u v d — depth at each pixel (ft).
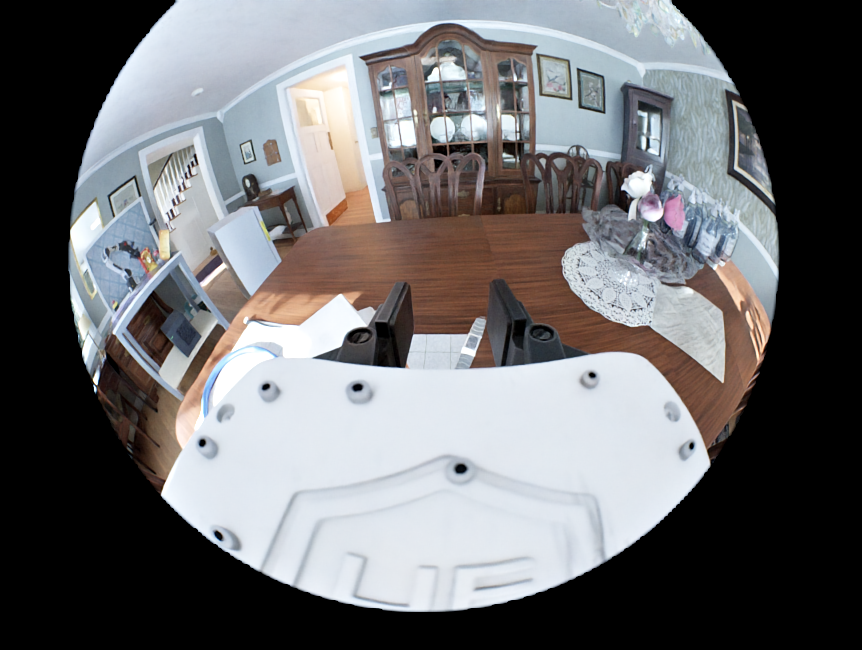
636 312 1.180
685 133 2.616
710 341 0.560
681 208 0.814
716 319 0.637
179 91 2.002
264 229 5.252
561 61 4.379
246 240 4.726
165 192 7.279
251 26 1.735
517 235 2.369
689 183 3.176
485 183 6.030
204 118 4.907
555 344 0.188
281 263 2.503
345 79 9.291
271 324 1.603
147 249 2.455
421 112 5.071
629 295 1.341
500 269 1.916
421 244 2.444
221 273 7.675
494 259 2.052
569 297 1.499
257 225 4.984
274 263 5.690
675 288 1.149
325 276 2.149
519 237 2.329
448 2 2.933
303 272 2.262
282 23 2.273
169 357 2.683
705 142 1.779
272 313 1.737
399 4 2.923
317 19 2.741
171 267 2.636
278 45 3.244
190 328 3.168
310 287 2.019
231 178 7.489
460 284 1.824
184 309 4.865
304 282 2.100
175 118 3.119
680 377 0.583
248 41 2.253
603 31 2.358
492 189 6.100
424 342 1.378
